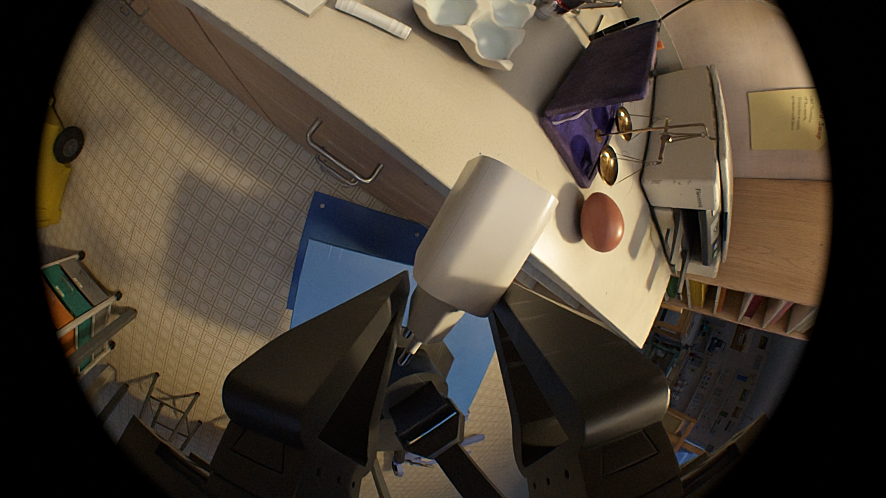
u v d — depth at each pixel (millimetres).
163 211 690
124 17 405
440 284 69
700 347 2386
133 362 541
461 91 219
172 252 713
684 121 323
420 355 393
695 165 278
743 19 164
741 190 429
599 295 341
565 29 282
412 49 198
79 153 395
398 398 328
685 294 699
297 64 162
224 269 826
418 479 1284
